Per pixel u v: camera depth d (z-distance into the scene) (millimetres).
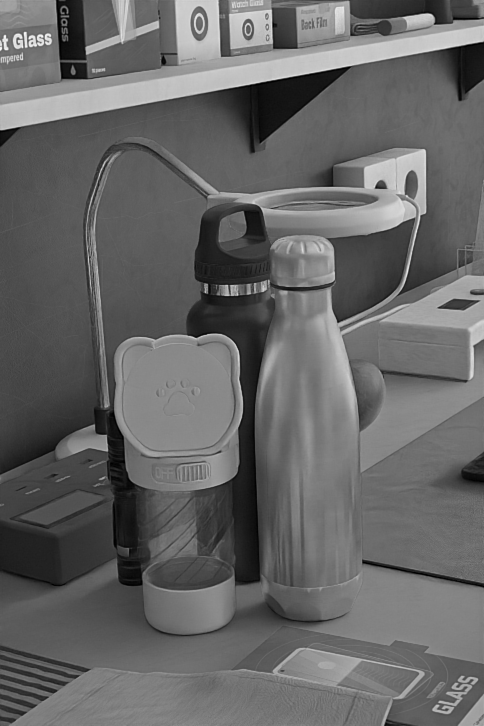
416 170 1969
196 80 1318
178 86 1297
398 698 950
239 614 1107
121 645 1066
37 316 1444
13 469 1432
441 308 1720
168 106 1581
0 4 1202
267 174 1753
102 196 1506
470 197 2214
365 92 1923
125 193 1537
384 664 995
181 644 1063
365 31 1718
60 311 1472
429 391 1620
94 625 1099
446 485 1337
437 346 1651
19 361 1430
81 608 1127
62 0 1287
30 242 1425
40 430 1466
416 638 1058
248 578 1154
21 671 1032
